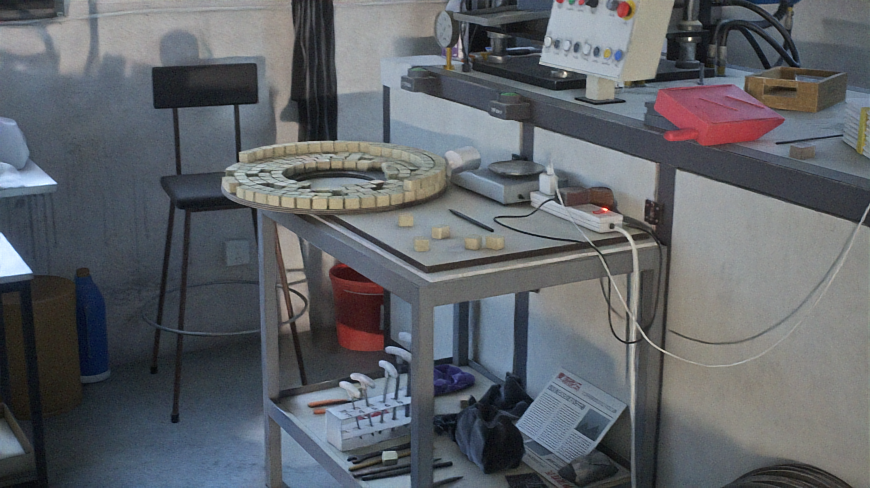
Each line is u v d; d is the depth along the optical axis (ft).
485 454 9.133
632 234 8.598
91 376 13.417
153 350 13.648
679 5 11.394
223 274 14.383
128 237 13.705
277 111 14.206
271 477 10.620
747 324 8.089
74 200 13.305
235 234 14.331
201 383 13.486
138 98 13.370
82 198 13.342
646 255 8.531
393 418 9.915
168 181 12.774
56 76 12.886
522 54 12.504
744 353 8.150
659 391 9.037
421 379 7.856
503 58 11.380
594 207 8.848
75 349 12.741
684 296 8.617
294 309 14.960
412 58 12.276
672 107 8.431
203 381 13.541
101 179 13.393
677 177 8.518
